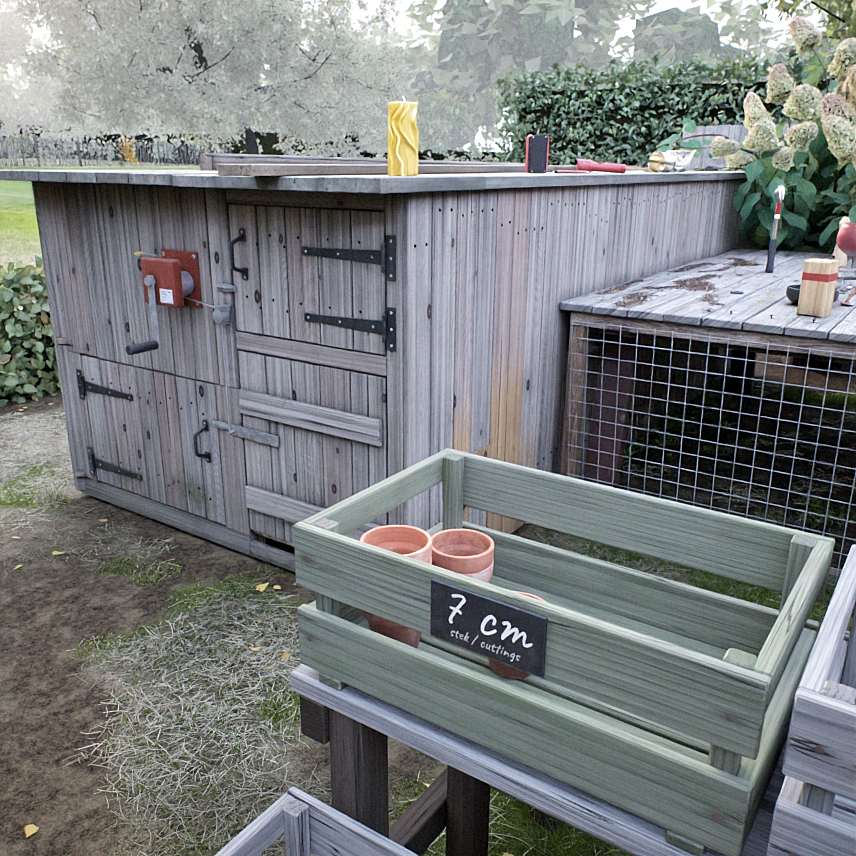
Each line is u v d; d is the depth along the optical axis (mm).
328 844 838
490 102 35860
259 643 1940
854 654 748
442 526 994
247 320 2102
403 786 1500
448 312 1938
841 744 527
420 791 1493
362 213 1802
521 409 2368
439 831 1104
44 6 24687
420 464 940
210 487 2375
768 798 675
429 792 1113
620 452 2600
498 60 39054
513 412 2325
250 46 27828
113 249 2341
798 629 640
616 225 2700
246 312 2096
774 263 3432
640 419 3291
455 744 735
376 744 833
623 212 2731
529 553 954
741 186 3623
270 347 2078
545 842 1344
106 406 2570
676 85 12226
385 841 792
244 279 2063
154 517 2578
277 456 2173
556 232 2339
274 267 1998
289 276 1978
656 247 3067
